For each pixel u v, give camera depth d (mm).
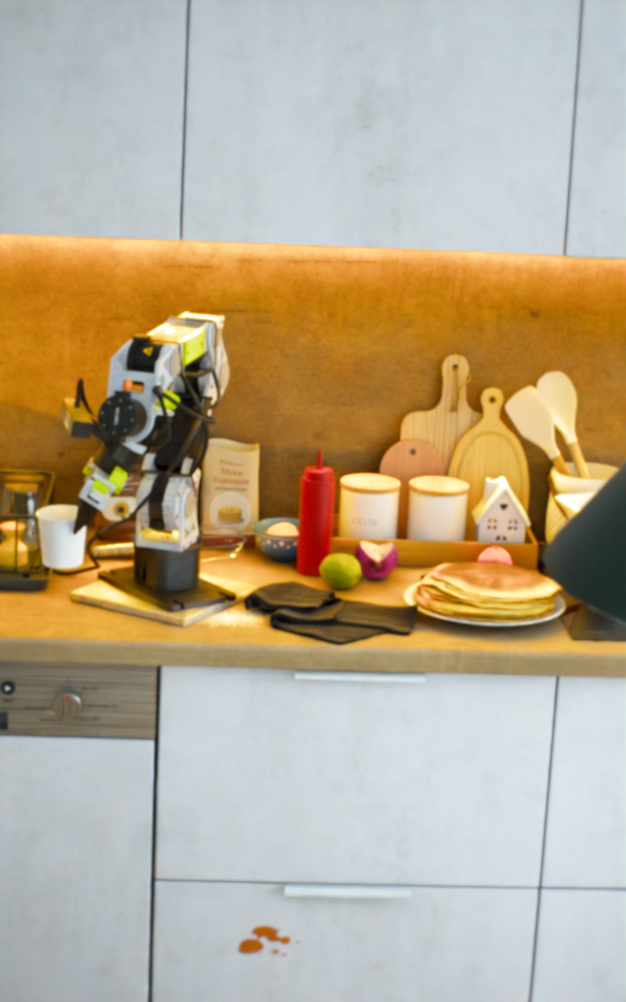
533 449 3805
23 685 3271
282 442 3783
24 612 3348
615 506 1198
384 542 3665
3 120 3327
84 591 3419
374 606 3407
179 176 3362
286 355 3743
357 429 3782
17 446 3764
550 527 3738
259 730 3309
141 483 3377
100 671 3271
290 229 3391
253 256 3696
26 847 3342
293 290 3715
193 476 3397
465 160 3374
